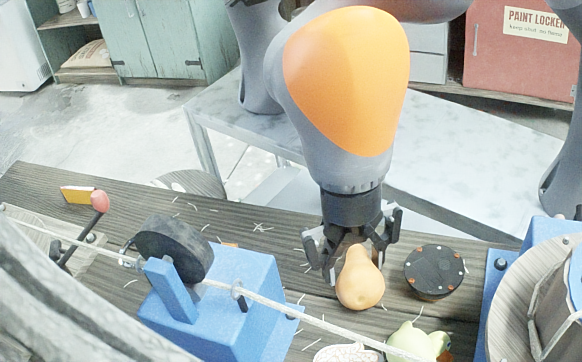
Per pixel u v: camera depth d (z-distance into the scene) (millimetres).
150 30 2559
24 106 3078
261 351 606
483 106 2280
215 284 521
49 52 3068
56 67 3168
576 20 591
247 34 1168
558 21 1630
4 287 78
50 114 2892
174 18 2447
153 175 2227
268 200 1777
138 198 891
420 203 1006
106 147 2473
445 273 624
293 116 484
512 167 1016
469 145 1094
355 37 408
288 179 1848
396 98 457
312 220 789
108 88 3002
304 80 442
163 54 2653
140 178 2225
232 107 1356
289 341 621
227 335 523
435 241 716
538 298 478
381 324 624
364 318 636
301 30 449
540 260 516
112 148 2456
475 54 1865
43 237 763
